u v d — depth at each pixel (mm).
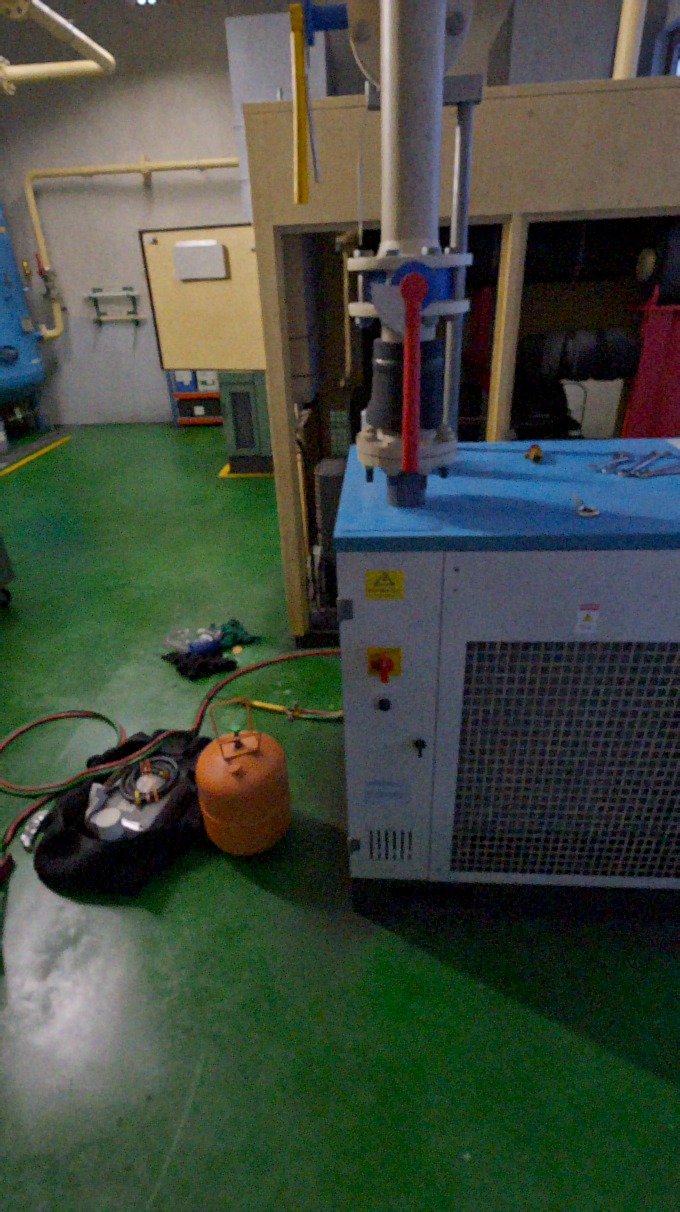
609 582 1069
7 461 5621
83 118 5584
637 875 1471
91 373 6674
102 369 6646
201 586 3216
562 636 1128
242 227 2719
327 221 1870
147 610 3007
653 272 1957
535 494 1208
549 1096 1199
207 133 5578
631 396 2125
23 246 6119
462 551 1060
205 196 5815
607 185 1782
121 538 3851
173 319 3022
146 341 6478
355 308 996
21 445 6147
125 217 5941
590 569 1060
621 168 1760
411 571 1084
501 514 1120
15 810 1900
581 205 1809
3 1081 1257
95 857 1586
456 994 1373
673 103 1684
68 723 2264
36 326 6476
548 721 1320
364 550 1067
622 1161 1108
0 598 3084
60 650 2712
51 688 2462
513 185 1796
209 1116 1191
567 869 1493
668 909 1477
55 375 6709
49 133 5655
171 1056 1285
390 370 1035
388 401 1061
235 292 2863
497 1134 1150
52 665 2609
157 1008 1371
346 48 5231
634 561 1047
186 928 1536
